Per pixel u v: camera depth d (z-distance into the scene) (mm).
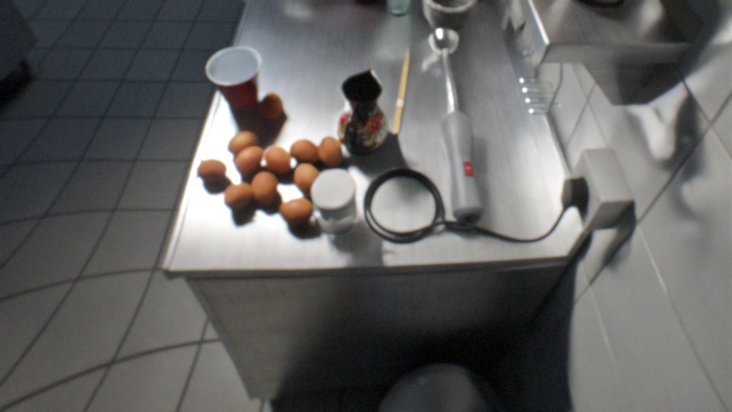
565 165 812
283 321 863
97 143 1829
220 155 860
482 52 1130
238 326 863
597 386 690
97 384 1311
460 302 863
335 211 714
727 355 450
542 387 906
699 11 492
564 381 804
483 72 1078
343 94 804
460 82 1049
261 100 924
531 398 969
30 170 1728
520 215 818
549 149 860
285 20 1162
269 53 1071
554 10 529
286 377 1087
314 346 969
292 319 860
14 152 1781
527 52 1027
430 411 932
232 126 912
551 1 542
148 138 1873
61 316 1410
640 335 579
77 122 1895
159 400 1281
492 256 758
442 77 1056
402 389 964
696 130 491
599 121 711
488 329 984
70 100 1977
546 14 522
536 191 857
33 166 1740
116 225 1591
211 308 808
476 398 959
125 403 1284
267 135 903
